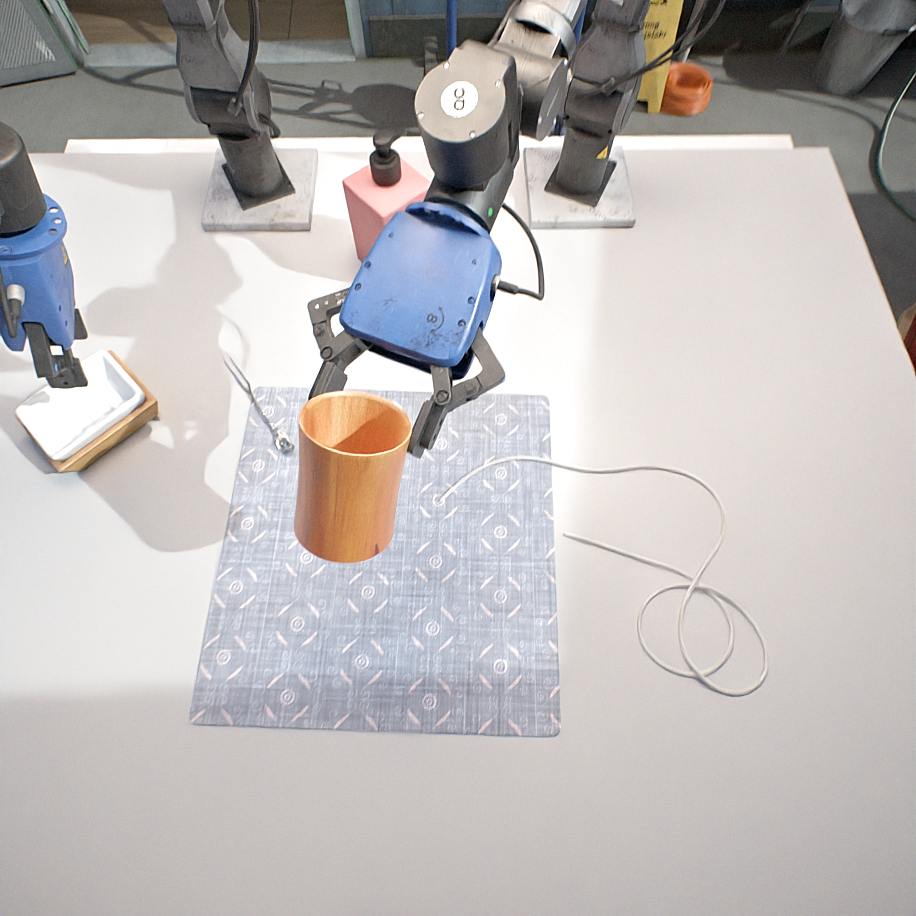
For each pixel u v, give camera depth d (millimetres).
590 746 544
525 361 711
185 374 700
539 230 795
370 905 494
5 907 491
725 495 644
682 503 640
